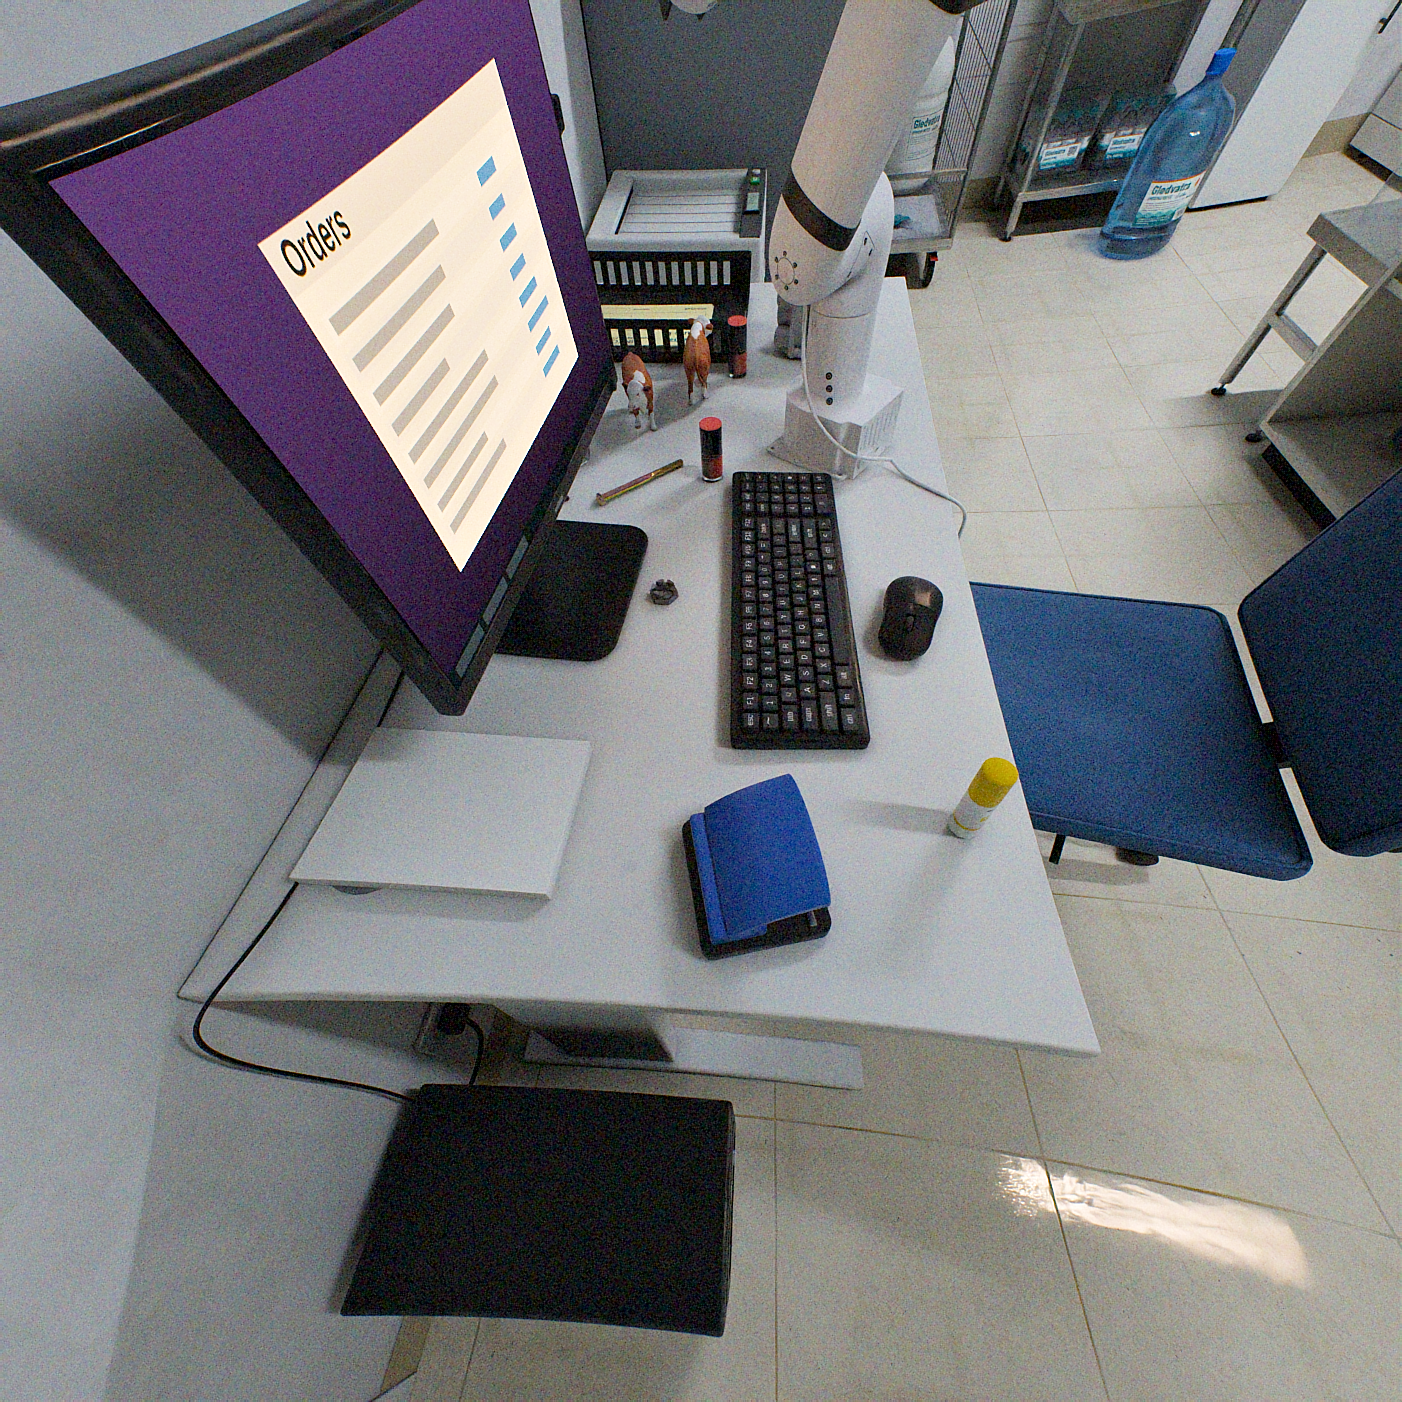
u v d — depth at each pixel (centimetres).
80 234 26.0
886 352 104.5
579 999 46.6
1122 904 121.5
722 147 151.0
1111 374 235.1
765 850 46.1
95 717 42.6
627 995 46.5
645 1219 68.6
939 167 303.5
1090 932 118.5
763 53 140.5
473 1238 68.7
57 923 41.7
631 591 71.7
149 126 28.4
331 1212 69.1
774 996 46.1
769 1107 103.7
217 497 50.2
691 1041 105.9
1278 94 280.0
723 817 49.3
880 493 82.5
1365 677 77.6
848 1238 95.0
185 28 51.1
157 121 28.7
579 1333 91.2
